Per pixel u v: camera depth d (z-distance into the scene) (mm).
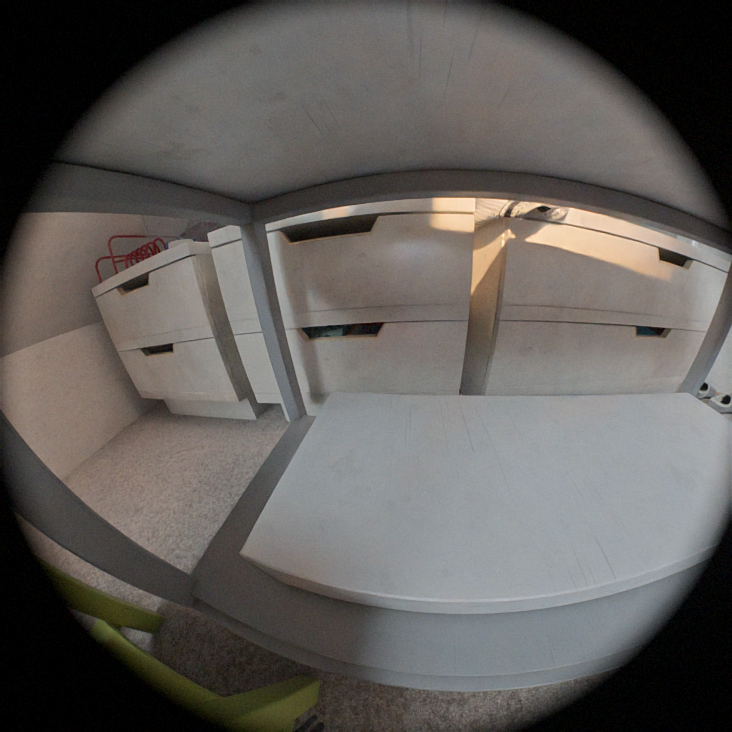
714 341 182
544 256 323
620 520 102
